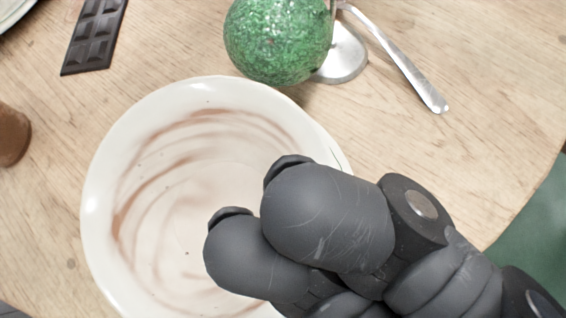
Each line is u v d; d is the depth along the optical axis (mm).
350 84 240
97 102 260
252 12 161
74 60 269
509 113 220
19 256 225
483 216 200
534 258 435
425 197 61
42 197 239
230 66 255
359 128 229
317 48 172
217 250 65
